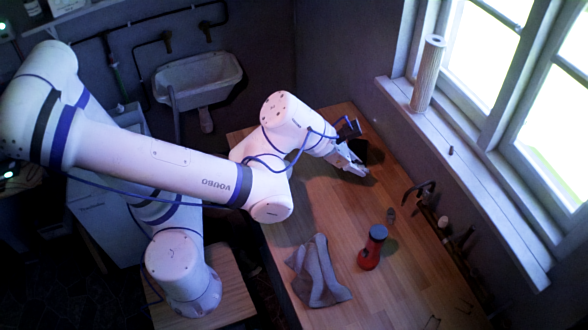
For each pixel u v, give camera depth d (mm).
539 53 680
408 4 978
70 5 1216
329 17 1484
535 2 601
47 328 1654
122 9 1471
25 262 1913
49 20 1201
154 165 657
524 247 754
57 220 1963
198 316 1074
